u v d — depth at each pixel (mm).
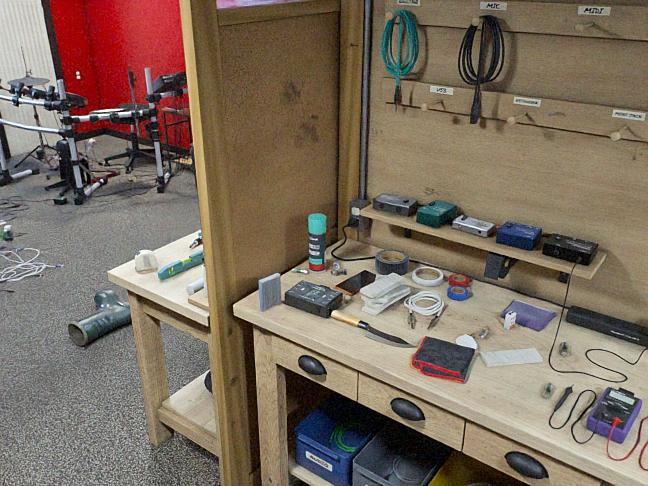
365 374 1651
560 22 1585
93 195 5013
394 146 2035
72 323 3099
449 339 1697
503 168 1836
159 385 2415
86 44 6202
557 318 1797
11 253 4054
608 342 1690
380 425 2135
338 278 2006
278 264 2068
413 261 2108
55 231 4379
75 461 2435
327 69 2008
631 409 1393
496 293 1924
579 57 1608
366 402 1688
